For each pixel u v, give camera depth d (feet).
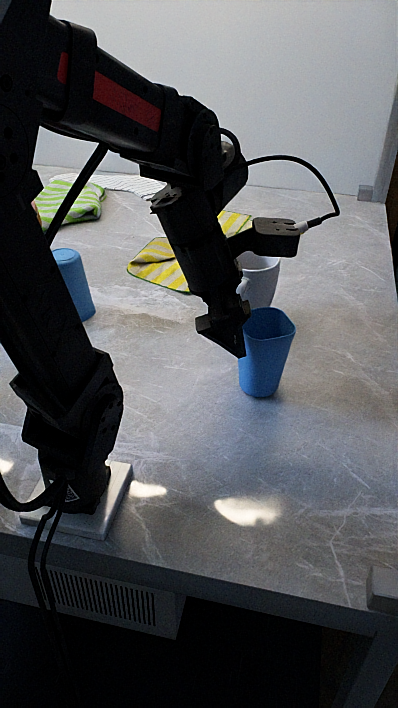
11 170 0.981
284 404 2.223
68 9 3.690
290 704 3.297
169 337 2.575
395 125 3.606
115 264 3.127
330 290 2.940
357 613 1.567
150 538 1.723
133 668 3.443
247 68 3.666
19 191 1.013
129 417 2.149
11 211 1.052
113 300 2.824
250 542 1.718
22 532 1.732
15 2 0.880
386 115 3.652
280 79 3.662
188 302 2.821
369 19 3.357
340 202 3.906
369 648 1.732
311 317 2.730
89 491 1.702
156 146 1.443
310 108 3.728
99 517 1.729
